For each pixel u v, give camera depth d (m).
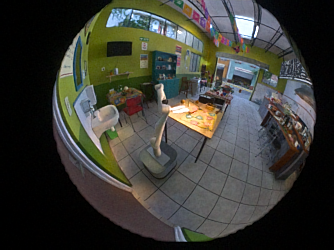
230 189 0.802
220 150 1.490
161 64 2.899
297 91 1.254
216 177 1.010
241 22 1.805
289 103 2.444
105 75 1.502
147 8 1.152
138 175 0.915
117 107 2.155
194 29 3.298
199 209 0.584
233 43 4.272
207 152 1.443
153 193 0.736
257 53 3.557
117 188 0.435
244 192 0.695
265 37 1.789
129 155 1.168
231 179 0.950
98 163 0.345
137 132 1.680
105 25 0.682
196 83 3.975
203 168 1.156
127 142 1.394
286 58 1.910
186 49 3.626
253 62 3.825
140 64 2.241
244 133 1.978
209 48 5.500
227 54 4.668
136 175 0.906
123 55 1.561
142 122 2.005
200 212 0.542
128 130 1.679
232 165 1.181
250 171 1.012
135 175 0.902
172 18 2.060
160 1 1.157
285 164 0.605
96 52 0.988
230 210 0.488
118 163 0.971
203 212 0.538
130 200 0.434
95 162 0.322
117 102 1.426
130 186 0.713
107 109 0.970
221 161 1.269
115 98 1.436
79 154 0.184
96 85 1.382
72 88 0.245
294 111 1.806
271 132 1.273
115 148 1.200
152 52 2.363
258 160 1.186
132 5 0.723
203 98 1.870
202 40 4.341
